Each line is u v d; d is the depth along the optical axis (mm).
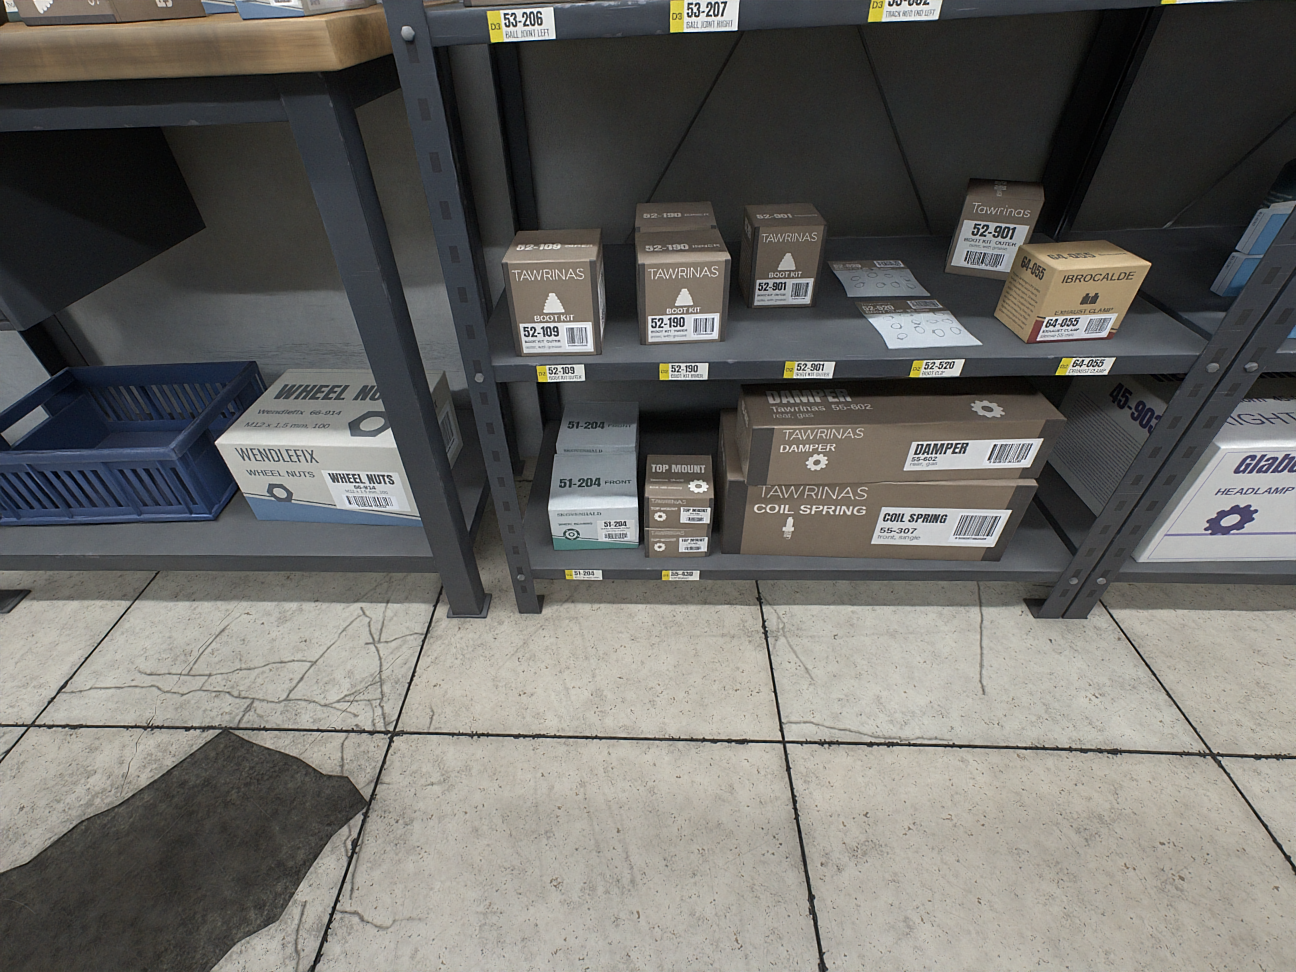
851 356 778
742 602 1120
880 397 915
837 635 1055
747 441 913
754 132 1028
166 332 1323
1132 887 757
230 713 993
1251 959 699
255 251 1200
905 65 959
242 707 1001
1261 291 691
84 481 1072
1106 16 899
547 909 765
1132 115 987
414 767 911
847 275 965
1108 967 700
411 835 838
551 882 787
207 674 1053
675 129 1031
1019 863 781
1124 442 1016
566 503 1028
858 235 1125
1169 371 761
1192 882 759
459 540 1005
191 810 883
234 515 1132
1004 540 981
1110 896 751
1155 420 955
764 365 785
